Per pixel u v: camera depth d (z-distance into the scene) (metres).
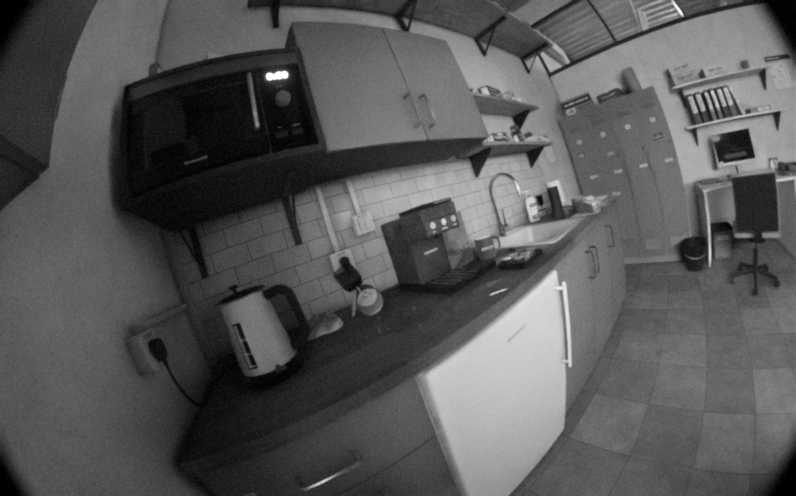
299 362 0.548
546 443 0.745
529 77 2.140
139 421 0.225
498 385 0.575
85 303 0.201
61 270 0.151
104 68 0.225
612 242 1.283
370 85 0.780
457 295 0.734
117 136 0.368
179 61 0.665
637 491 0.344
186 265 0.726
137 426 0.212
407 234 0.817
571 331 0.862
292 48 0.565
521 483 0.689
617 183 1.981
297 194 0.955
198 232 0.755
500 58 1.876
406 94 0.826
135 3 0.240
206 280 0.763
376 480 0.418
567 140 2.310
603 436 0.692
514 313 0.613
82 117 0.191
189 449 0.264
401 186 1.196
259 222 0.876
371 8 1.152
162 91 0.392
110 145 0.333
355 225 1.032
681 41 0.801
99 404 0.148
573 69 2.158
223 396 0.463
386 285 1.125
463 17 1.387
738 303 0.602
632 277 1.821
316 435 0.373
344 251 0.993
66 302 0.151
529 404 0.656
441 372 0.485
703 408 0.398
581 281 0.927
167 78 0.389
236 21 0.785
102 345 0.216
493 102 1.397
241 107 0.509
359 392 0.402
